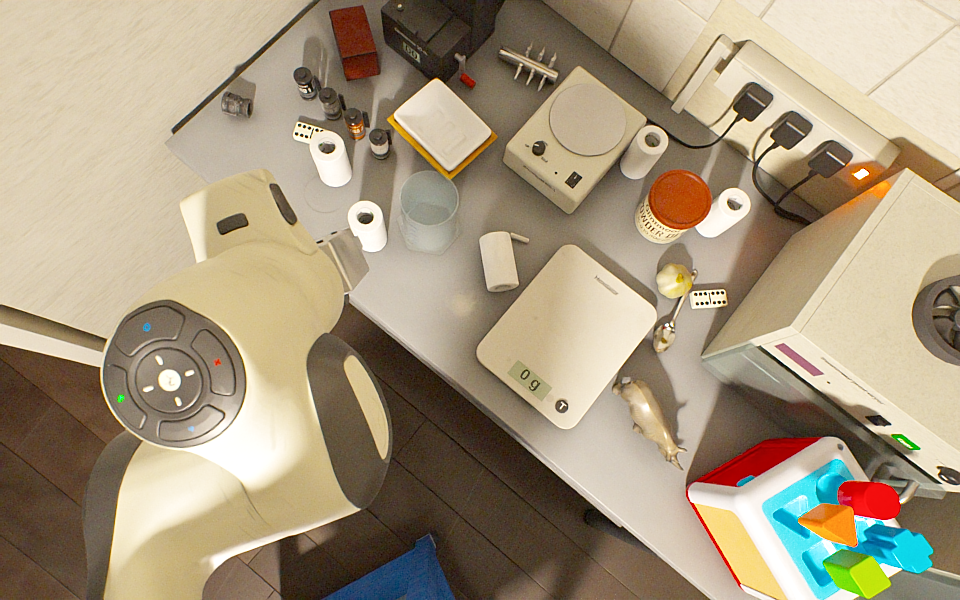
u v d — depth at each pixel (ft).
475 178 2.843
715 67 2.702
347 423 1.123
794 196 2.967
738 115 2.596
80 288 3.069
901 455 2.557
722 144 2.993
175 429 0.941
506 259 2.624
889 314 2.125
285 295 1.114
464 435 5.365
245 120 2.800
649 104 3.004
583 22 2.989
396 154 2.832
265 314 1.022
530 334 2.647
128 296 3.441
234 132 2.783
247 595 4.955
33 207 2.510
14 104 2.171
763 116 2.584
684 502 2.613
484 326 2.697
